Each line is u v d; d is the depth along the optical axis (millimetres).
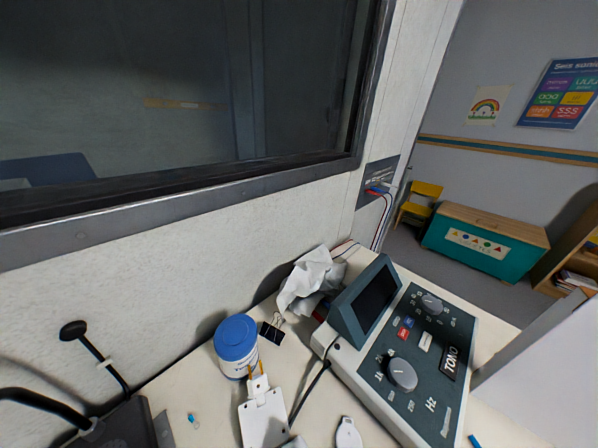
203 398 315
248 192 330
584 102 1286
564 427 272
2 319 189
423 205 2194
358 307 372
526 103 1457
